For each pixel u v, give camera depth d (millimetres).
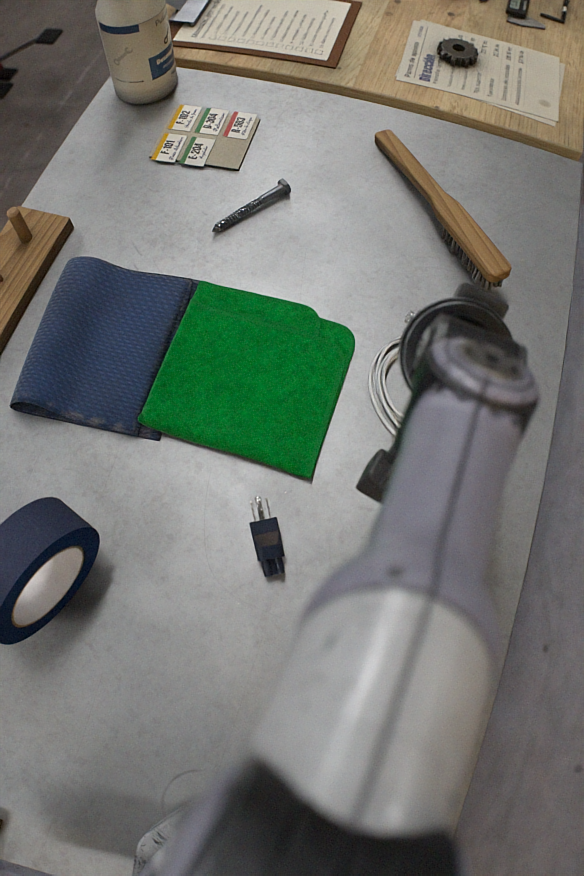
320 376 611
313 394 605
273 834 110
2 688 518
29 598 520
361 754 130
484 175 709
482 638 162
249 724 511
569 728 1277
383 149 711
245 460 591
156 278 654
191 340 620
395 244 672
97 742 504
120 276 651
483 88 764
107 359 620
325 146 723
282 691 154
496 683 520
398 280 656
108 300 639
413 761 131
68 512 493
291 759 132
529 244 675
